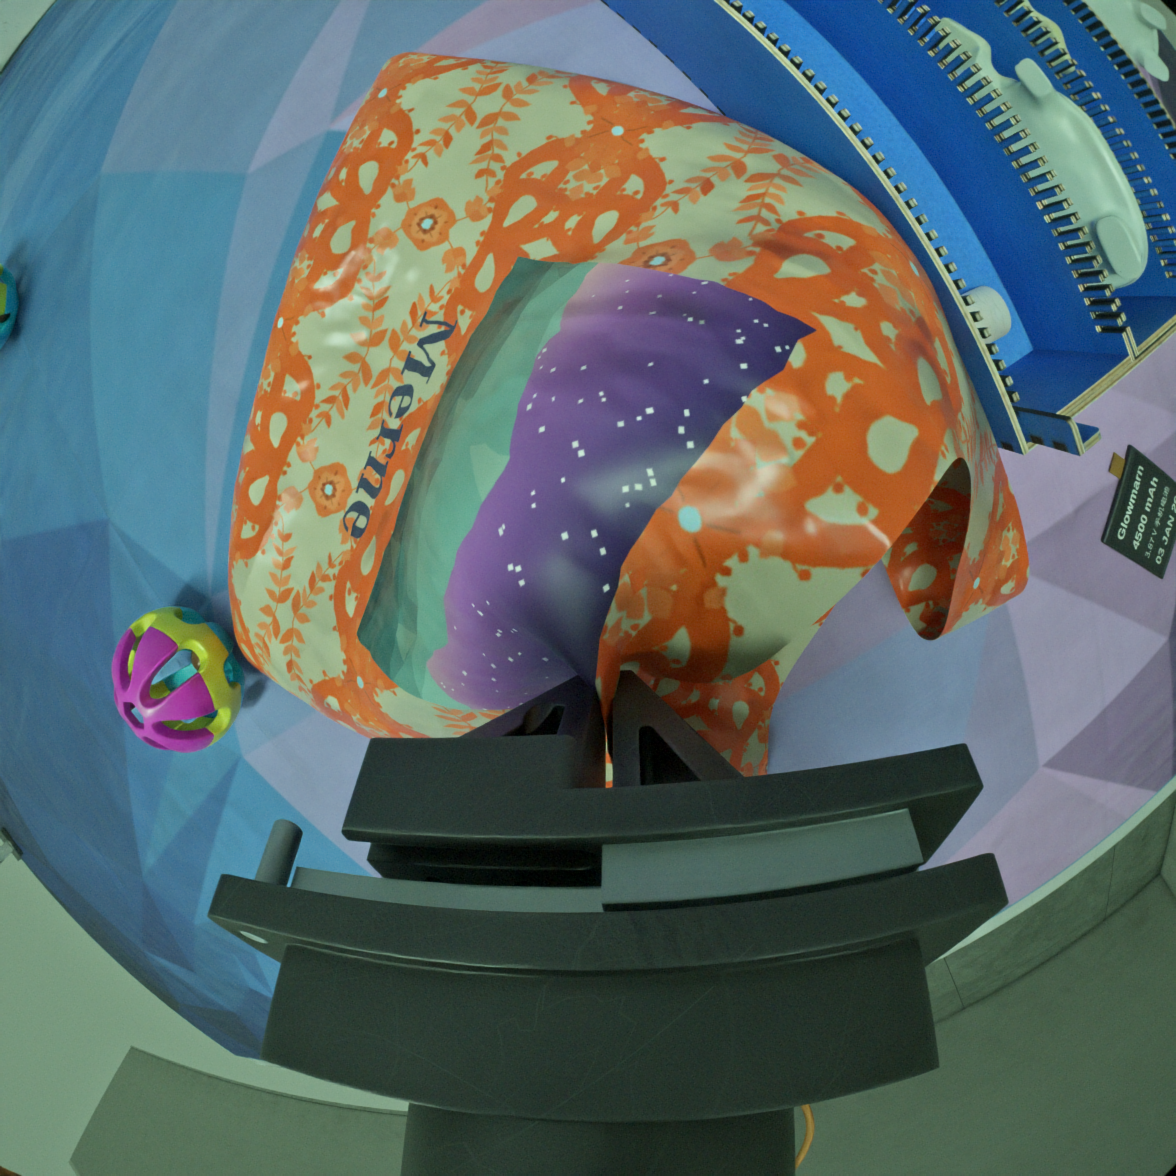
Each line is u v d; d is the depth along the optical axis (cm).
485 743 7.8
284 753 32.8
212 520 27.4
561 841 6.6
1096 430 11.5
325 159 19.9
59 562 30.5
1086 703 25.1
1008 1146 81.6
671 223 13.5
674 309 11.3
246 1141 278.9
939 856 30.4
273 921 5.7
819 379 9.8
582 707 10.3
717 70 14.7
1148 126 8.0
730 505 10.5
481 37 17.0
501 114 15.9
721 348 10.4
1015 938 141.9
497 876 7.4
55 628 33.0
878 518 9.7
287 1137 278.4
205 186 20.4
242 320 23.2
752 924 5.2
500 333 15.2
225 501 26.9
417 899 6.7
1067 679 24.8
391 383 20.2
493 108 15.9
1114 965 115.8
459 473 12.9
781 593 10.9
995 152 12.3
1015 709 25.9
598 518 10.8
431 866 7.4
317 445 21.2
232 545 23.1
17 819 51.0
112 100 17.3
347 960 5.6
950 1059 144.4
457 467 13.1
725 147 13.4
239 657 30.5
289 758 32.9
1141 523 20.3
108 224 21.2
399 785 7.3
